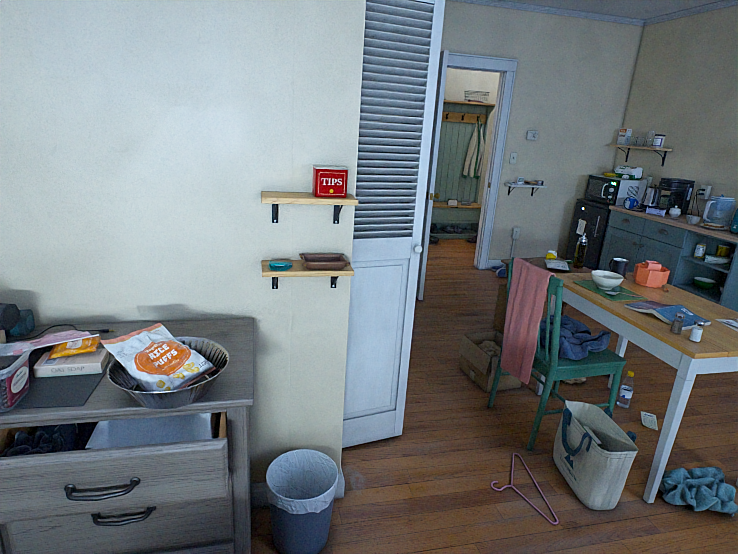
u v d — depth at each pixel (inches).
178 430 46.97
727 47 154.65
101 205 55.15
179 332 57.24
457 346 131.06
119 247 57.04
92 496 38.33
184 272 59.71
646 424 100.49
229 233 59.46
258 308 63.40
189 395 42.04
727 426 101.81
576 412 86.56
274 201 54.39
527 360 88.03
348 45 55.76
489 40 176.06
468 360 115.23
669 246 152.52
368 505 74.60
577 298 95.17
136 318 60.15
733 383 120.46
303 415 70.16
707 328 77.57
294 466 69.64
